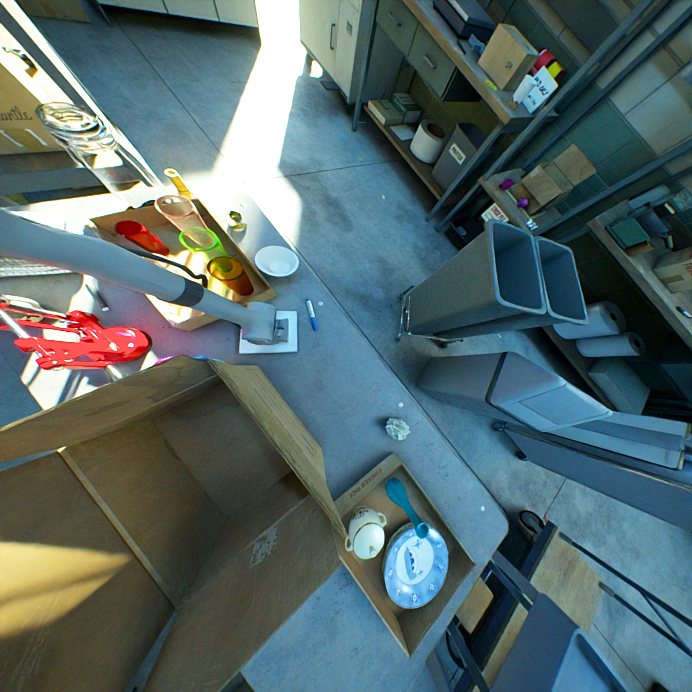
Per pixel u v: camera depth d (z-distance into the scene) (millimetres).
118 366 423
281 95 1760
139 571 253
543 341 1961
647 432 882
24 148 577
